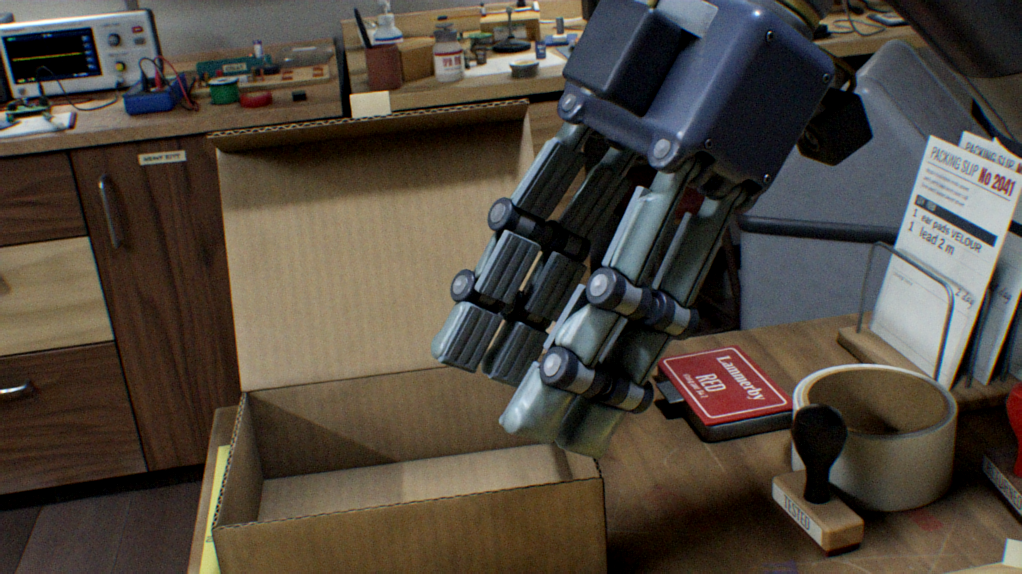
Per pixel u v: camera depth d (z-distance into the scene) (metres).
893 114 1.599
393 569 0.560
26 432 2.154
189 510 2.227
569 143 0.439
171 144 1.987
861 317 0.798
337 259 0.684
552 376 0.394
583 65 0.398
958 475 0.646
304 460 0.698
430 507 0.548
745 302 1.823
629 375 0.412
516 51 2.277
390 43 2.059
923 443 0.603
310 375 0.677
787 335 0.835
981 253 0.697
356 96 0.694
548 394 0.399
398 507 0.546
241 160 0.687
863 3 2.476
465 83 2.045
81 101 2.190
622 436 0.719
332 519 0.545
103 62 2.218
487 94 2.031
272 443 0.690
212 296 2.110
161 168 2.000
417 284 0.685
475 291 0.449
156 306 2.099
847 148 0.454
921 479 0.612
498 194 0.694
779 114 0.392
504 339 0.465
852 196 1.666
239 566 0.549
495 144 0.697
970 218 0.710
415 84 2.074
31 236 2.009
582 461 0.612
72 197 1.994
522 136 0.699
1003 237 0.678
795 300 1.777
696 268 0.407
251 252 0.682
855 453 0.609
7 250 2.012
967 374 0.713
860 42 2.111
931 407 0.651
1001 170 0.685
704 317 2.869
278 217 0.685
